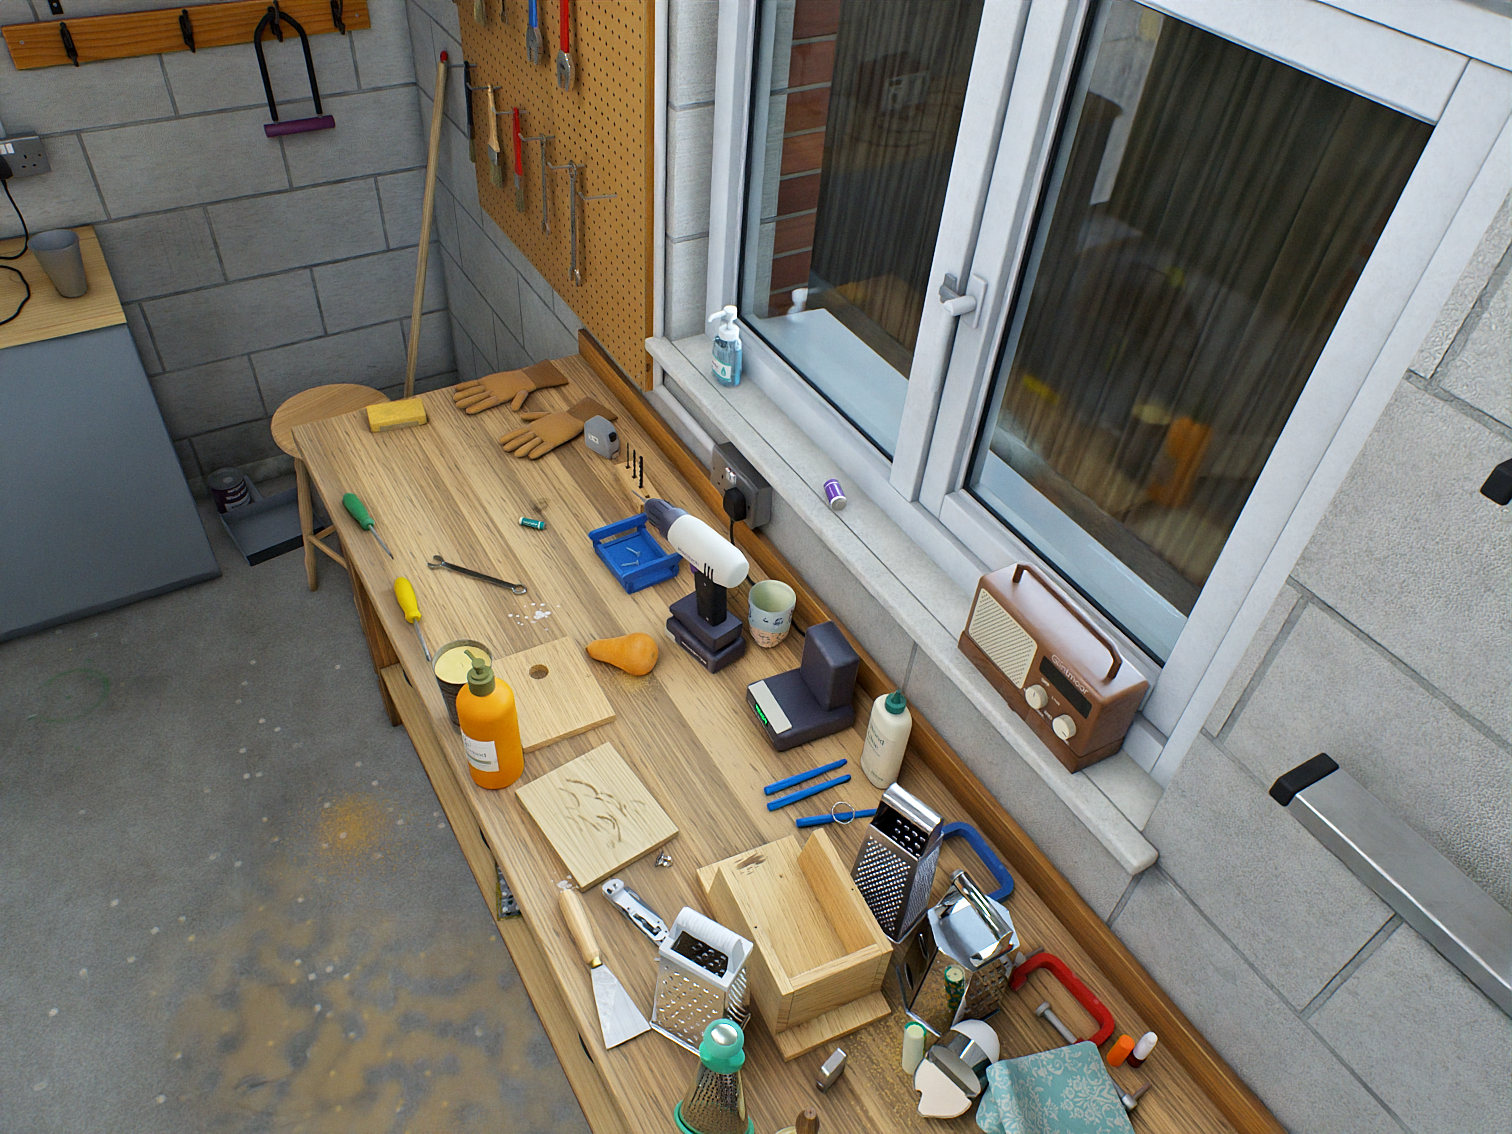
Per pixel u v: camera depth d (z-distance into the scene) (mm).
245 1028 2221
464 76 2410
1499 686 872
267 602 3070
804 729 1660
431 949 2363
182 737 2726
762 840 1563
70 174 2641
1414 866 922
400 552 1948
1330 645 997
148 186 2744
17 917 2364
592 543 1992
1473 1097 1019
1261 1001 1226
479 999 2290
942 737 1642
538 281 2572
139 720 2756
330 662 2926
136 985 2272
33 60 2447
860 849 1411
